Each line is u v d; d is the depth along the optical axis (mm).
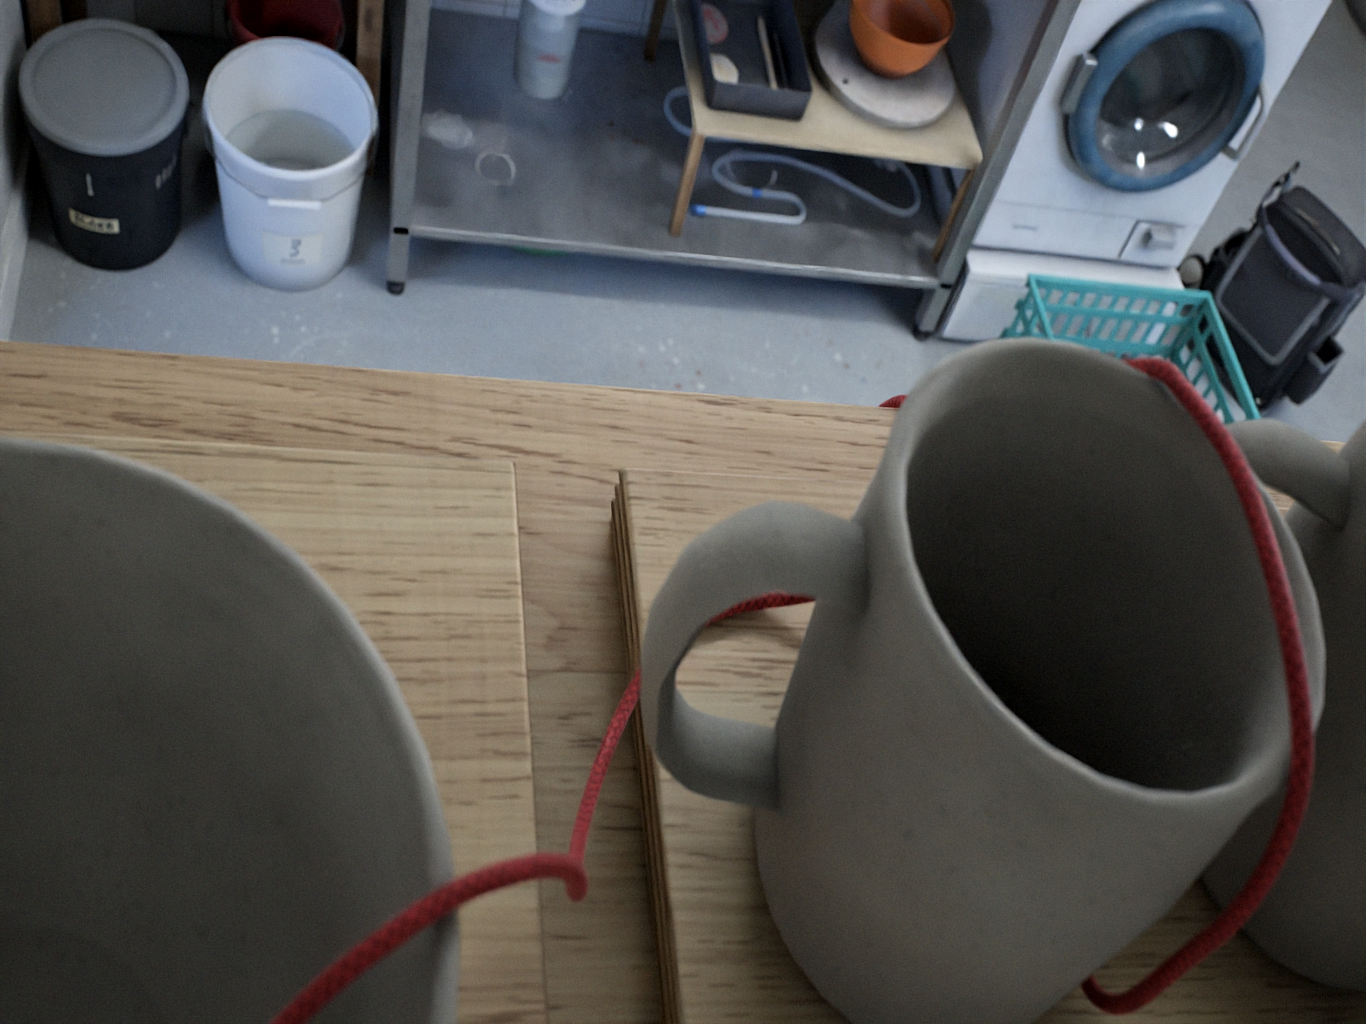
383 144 2854
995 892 245
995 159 2618
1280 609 237
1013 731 223
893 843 254
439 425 386
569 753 344
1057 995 279
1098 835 229
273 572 242
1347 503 291
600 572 374
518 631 337
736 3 2749
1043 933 249
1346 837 299
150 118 2372
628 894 329
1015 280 2844
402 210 2512
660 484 371
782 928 304
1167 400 274
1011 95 2549
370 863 239
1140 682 301
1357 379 3235
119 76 2405
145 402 367
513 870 222
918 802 245
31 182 2526
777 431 416
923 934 262
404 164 2443
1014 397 278
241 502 337
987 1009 277
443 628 332
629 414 405
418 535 344
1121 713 307
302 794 255
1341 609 289
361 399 385
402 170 2451
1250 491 248
